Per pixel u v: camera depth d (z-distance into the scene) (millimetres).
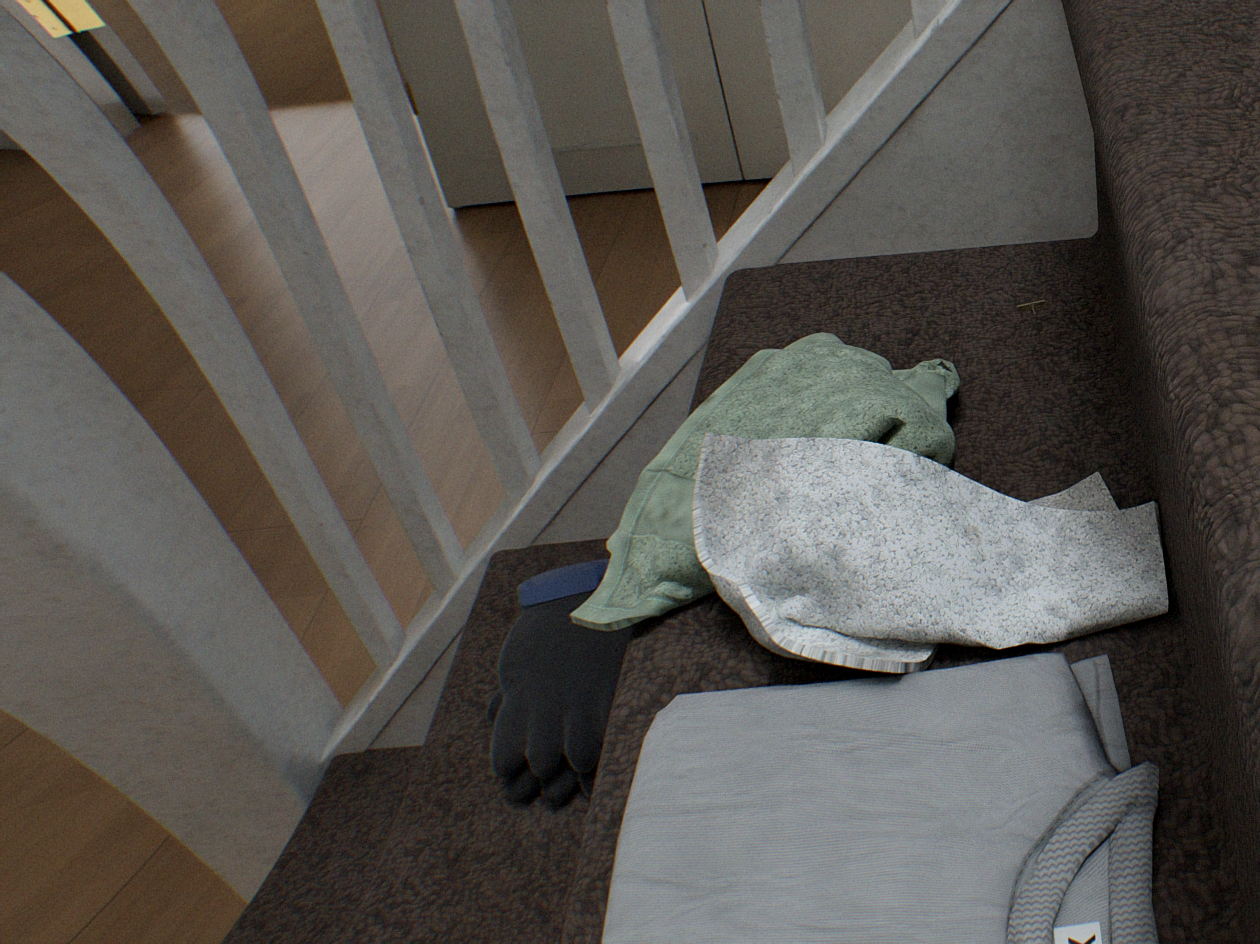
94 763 836
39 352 722
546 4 1931
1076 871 395
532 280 1914
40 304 1866
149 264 674
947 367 595
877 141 697
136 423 774
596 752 649
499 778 668
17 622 756
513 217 2090
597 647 693
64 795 1139
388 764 910
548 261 718
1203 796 427
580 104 2037
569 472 795
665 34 1995
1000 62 683
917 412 507
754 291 708
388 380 1691
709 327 749
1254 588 232
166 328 1808
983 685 445
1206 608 411
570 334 749
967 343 662
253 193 659
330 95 2589
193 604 806
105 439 752
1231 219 348
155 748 839
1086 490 550
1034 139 714
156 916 1034
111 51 2415
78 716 809
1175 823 419
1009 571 500
